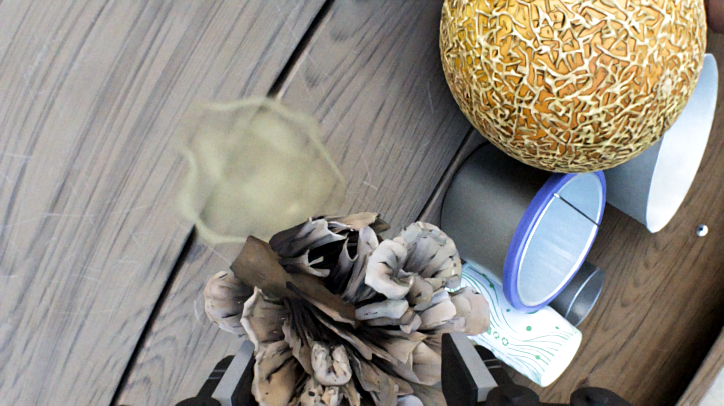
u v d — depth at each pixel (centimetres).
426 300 14.2
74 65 15.3
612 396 7.9
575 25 14.9
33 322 17.7
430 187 30.0
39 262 17.1
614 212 47.1
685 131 35.5
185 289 22.2
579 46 15.1
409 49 24.5
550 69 16.0
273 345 12.1
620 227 45.9
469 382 9.6
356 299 14.9
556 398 43.6
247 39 19.1
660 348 37.8
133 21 16.0
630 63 15.0
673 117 17.6
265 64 20.1
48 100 15.2
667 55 15.1
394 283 12.7
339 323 13.7
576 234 31.7
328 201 25.4
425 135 27.8
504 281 26.0
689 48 15.3
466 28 18.8
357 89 23.6
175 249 21.0
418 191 29.4
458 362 10.7
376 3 22.1
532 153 20.0
